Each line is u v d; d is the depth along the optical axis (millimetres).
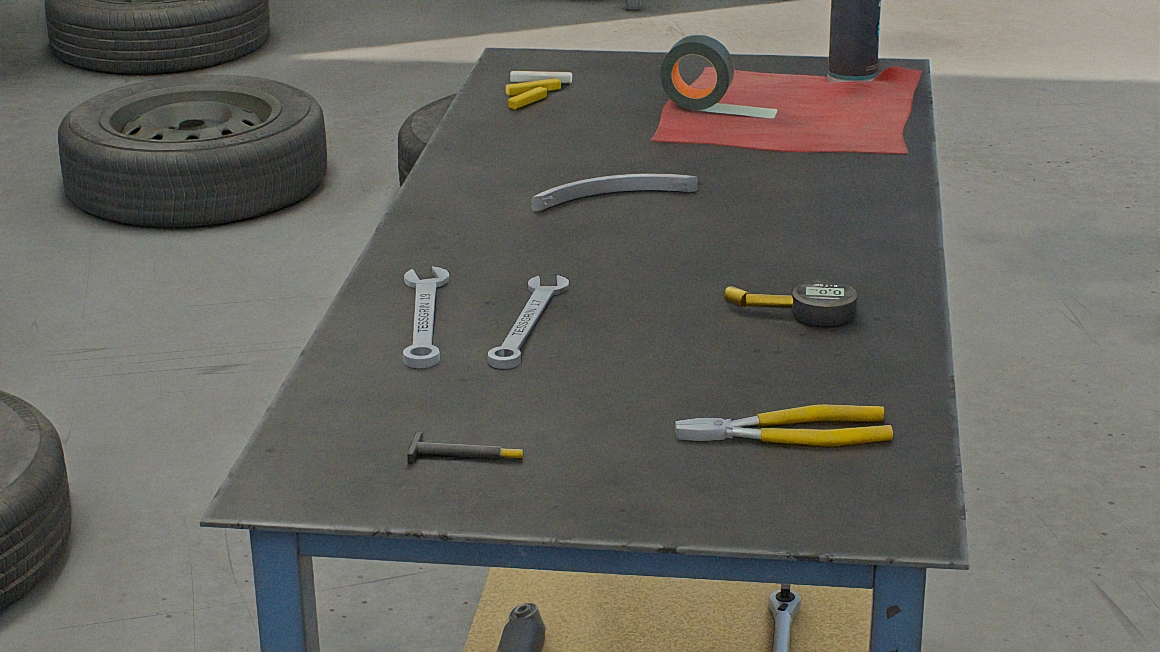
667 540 1566
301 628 1668
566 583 2778
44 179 4783
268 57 5659
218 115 4730
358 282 2034
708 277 2035
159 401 3705
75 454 3520
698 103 2496
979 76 5424
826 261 2069
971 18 5934
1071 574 3122
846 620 2685
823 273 2041
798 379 1820
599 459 1687
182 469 3466
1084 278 4172
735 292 1954
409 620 3027
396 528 1587
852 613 2700
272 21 5991
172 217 4446
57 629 3014
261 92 4787
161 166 4398
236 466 1683
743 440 1715
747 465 1674
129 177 4420
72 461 3497
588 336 1910
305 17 6025
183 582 3132
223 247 4381
